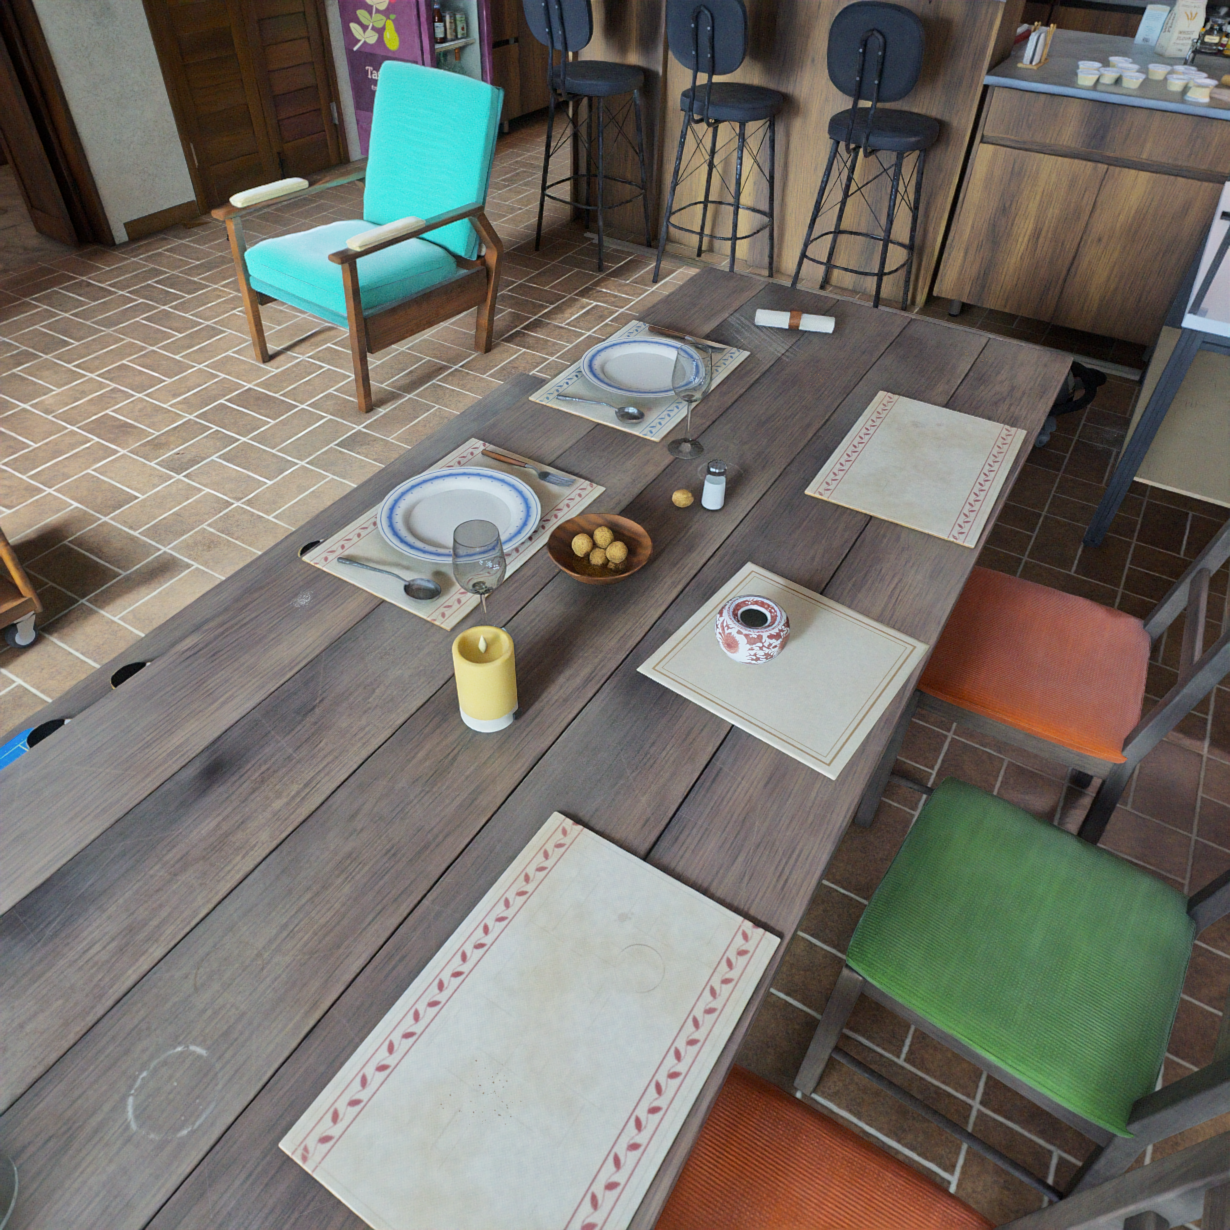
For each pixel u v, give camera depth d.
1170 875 1.880
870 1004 1.662
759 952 0.926
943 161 3.577
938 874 1.331
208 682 1.189
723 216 4.235
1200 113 2.999
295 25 4.634
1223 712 2.224
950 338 2.009
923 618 1.319
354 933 0.936
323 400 3.226
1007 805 1.430
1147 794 2.033
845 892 1.831
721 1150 1.052
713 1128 1.069
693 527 1.467
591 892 0.972
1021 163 3.365
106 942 0.921
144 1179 0.767
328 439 3.036
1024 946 1.254
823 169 3.832
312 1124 0.797
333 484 2.843
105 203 4.127
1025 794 2.024
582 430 1.680
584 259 4.254
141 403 3.177
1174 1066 1.594
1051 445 3.129
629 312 3.836
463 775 1.088
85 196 4.086
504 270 4.133
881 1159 1.055
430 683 1.198
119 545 2.591
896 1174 1.043
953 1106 1.536
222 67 4.379
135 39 3.976
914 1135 1.501
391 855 1.005
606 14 3.980
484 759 1.107
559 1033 0.861
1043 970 1.227
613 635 1.275
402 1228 0.742
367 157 5.318
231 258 4.153
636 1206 0.758
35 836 1.011
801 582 1.372
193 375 3.335
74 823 1.024
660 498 1.525
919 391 1.825
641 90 4.094
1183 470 2.597
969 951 1.243
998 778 2.055
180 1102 0.812
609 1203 0.758
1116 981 1.215
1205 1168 0.712
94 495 2.767
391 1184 0.765
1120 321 3.496
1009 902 1.302
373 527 1.437
